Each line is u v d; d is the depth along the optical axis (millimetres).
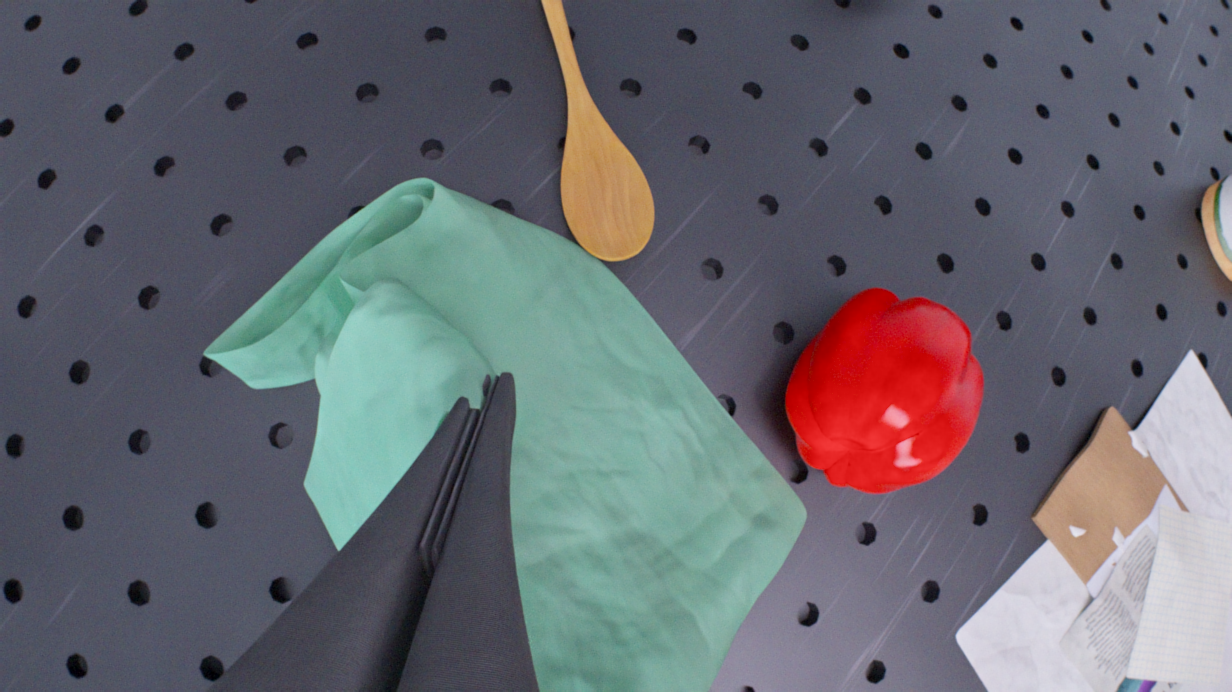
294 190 333
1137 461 364
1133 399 380
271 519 300
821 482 341
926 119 397
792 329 356
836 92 391
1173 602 353
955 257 379
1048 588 346
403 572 113
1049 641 340
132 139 326
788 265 362
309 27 353
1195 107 447
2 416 288
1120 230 405
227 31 346
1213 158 439
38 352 297
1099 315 388
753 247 361
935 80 405
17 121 318
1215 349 401
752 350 350
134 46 336
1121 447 364
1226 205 400
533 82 364
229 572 292
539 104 361
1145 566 352
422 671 95
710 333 348
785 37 394
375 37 357
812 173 376
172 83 335
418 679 94
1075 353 380
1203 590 360
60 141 320
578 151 346
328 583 107
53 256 308
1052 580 347
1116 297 394
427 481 131
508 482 139
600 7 380
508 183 350
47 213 311
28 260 305
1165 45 456
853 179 380
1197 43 466
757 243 362
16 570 275
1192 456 379
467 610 105
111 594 281
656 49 379
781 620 323
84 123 324
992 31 423
